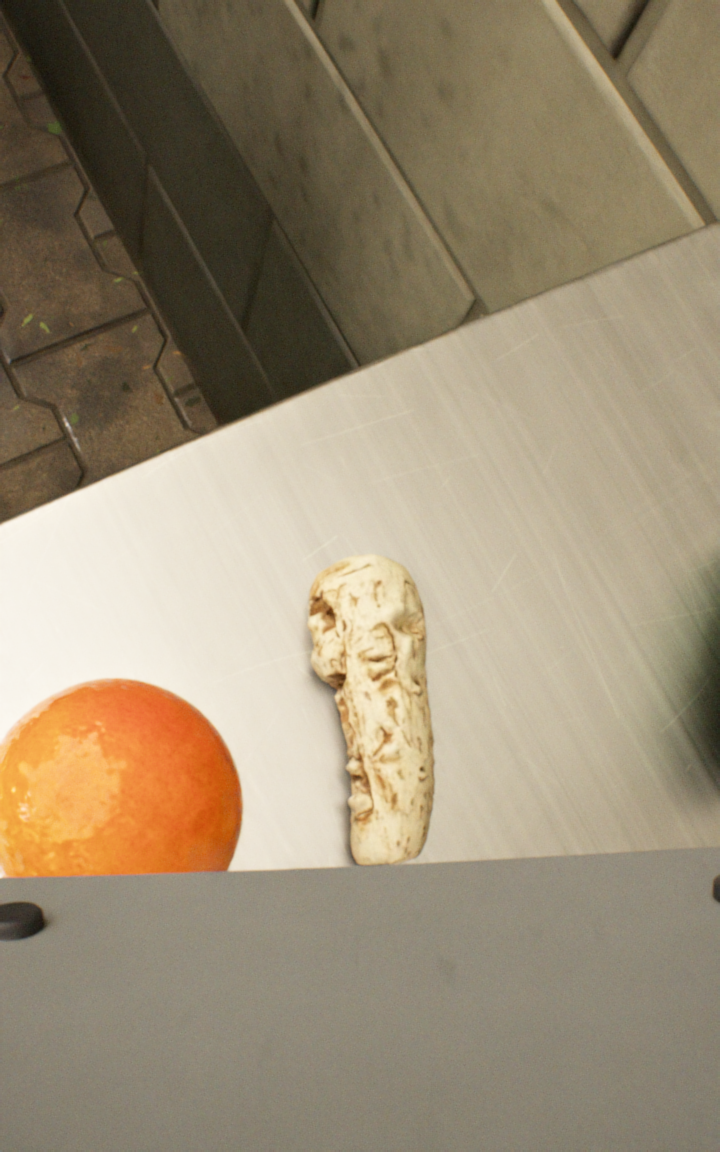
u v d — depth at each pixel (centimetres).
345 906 12.3
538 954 10.9
